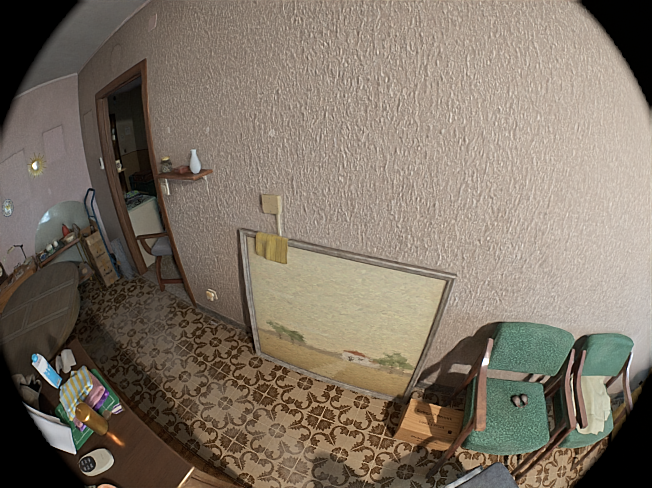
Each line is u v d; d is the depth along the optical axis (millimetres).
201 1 821
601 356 718
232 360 1708
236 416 1317
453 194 911
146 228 2572
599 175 587
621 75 320
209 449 1079
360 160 996
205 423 1234
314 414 1376
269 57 902
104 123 1658
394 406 1407
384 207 1051
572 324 886
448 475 927
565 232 757
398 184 983
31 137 1204
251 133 1116
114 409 482
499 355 967
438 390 1461
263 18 811
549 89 561
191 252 1769
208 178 1353
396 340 1276
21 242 1331
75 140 1846
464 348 1229
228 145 1196
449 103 760
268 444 1173
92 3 491
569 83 504
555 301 892
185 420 1220
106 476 270
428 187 940
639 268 578
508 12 480
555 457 745
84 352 630
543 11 400
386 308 1229
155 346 1711
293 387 1550
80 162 2007
